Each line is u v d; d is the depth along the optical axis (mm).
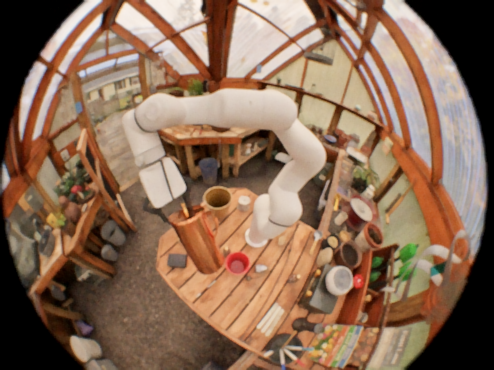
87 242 858
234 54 1168
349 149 1447
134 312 746
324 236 763
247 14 593
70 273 598
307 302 411
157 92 1634
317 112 2024
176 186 337
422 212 347
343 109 1698
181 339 686
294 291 534
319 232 760
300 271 609
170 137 1700
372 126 1521
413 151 557
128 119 214
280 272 607
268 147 2504
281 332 388
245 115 249
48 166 502
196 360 547
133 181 1991
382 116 1310
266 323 422
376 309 312
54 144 581
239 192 970
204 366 509
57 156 652
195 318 880
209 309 454
